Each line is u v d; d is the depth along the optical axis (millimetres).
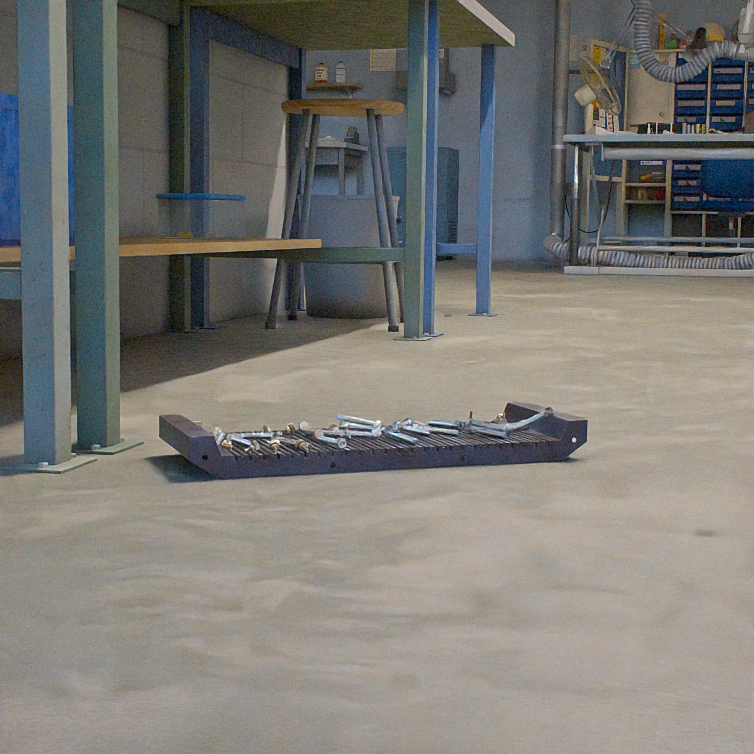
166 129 3398
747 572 1120
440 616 982
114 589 1042
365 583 1069
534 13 10383
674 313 4454
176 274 3440
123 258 3190
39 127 1499
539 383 2435
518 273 7923
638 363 2814
